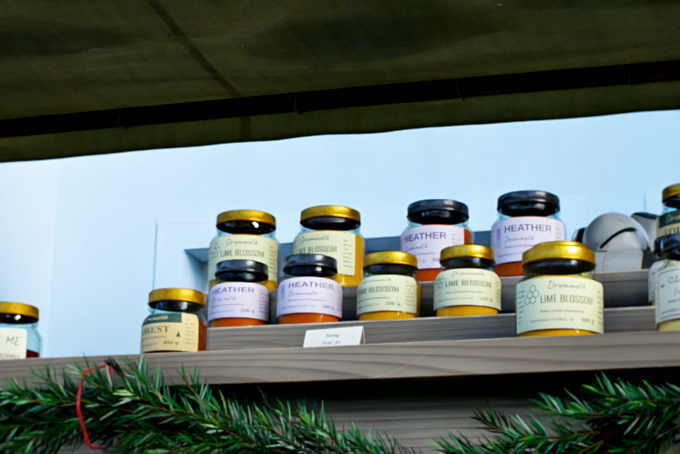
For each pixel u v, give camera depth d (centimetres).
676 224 187.7
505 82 431.3
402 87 439.3
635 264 292.7
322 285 185.9
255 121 456.2
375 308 183.7
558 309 162.9
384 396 163.9
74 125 465.1
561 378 158.5
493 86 432.0
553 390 159.2
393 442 162.5
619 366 153.8
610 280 185.9
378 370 160.4
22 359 171.7
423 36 410.8
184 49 424.9
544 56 419.5
